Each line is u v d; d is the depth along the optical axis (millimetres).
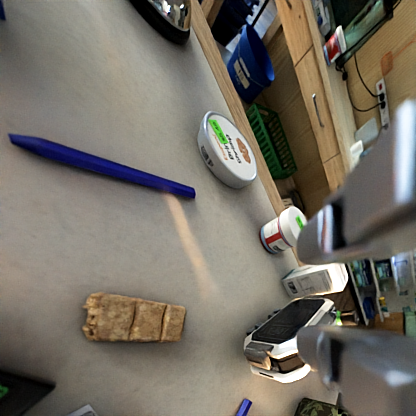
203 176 233
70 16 148
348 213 51
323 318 232
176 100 214
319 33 815
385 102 1170
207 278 224
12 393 94
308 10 773
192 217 216
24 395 96
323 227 73
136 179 168
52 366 125
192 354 200
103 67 162
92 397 138
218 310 232
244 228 282
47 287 126
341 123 979
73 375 132
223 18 1095
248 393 257
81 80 150
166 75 207
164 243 188
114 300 142
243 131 300
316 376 419
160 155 194
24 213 121
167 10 192
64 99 141
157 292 179
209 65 260
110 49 168
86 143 149
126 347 157
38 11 135
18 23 127
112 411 146
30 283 121
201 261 219
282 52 1254
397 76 1107
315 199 1741
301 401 350
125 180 167
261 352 185
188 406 192
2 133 118
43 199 128
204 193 232
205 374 210
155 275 179
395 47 1049
